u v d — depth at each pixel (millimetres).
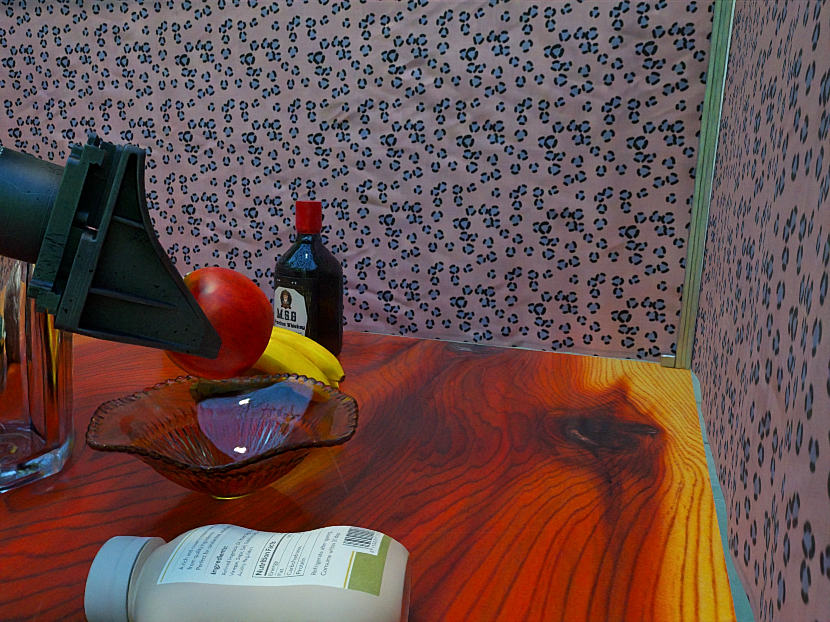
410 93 1105
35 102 1339
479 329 1139
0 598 449
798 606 316
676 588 478
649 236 1033
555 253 1078
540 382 939
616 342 1074
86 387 867
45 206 374
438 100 1095
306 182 1186
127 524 542
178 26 1212
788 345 410
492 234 1102
